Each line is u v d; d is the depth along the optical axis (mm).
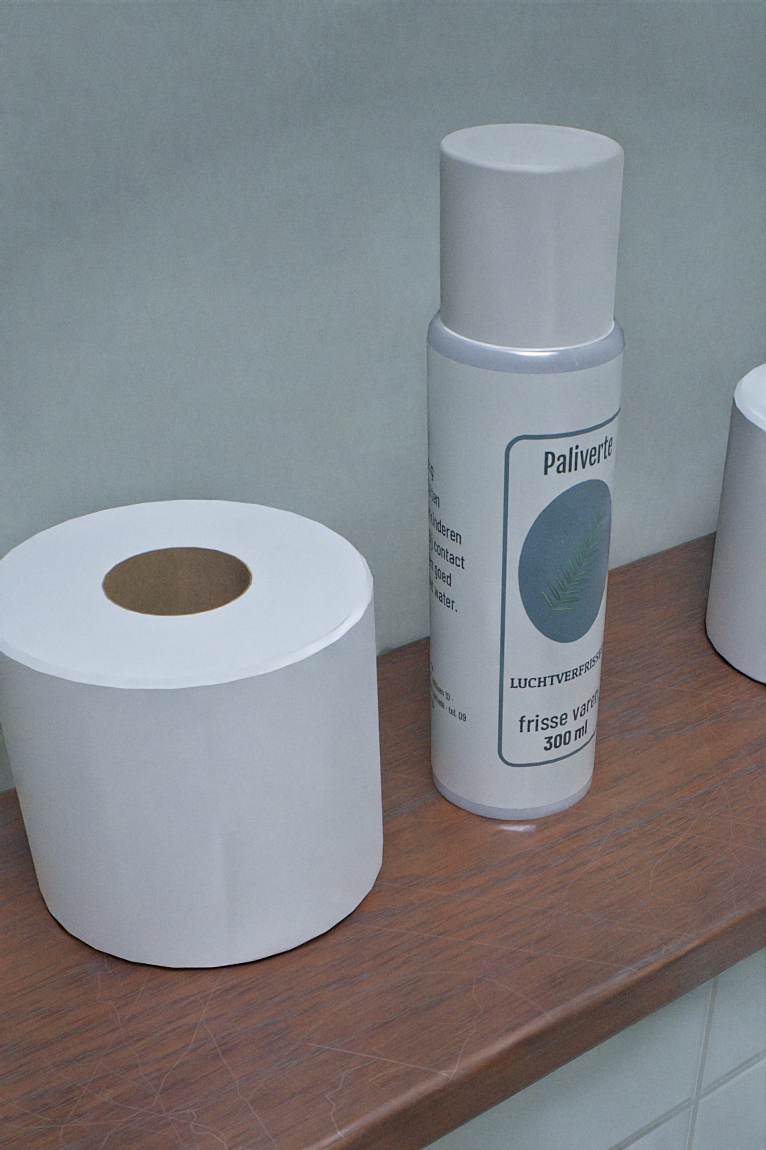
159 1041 402
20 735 391
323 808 411
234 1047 402
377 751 437
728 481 544
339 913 440
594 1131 496
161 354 451
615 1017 436
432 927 444
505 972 430
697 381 615
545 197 368
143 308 440
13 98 387
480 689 458
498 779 478
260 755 385
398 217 481
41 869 428
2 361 421
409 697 546
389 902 453
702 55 528
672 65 522
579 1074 470
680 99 532
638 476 621
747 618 553
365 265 482
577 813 493
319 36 432
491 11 465
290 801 400
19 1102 383
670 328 588
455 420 408
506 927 445
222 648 376
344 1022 411
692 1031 506
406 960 432
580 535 429
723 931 453
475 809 489
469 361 395
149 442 464
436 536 439
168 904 408
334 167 457
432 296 506
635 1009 442
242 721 376
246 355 471
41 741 384
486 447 407
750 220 586
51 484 450
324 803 410
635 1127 515
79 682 364
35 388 431
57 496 453
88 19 389
